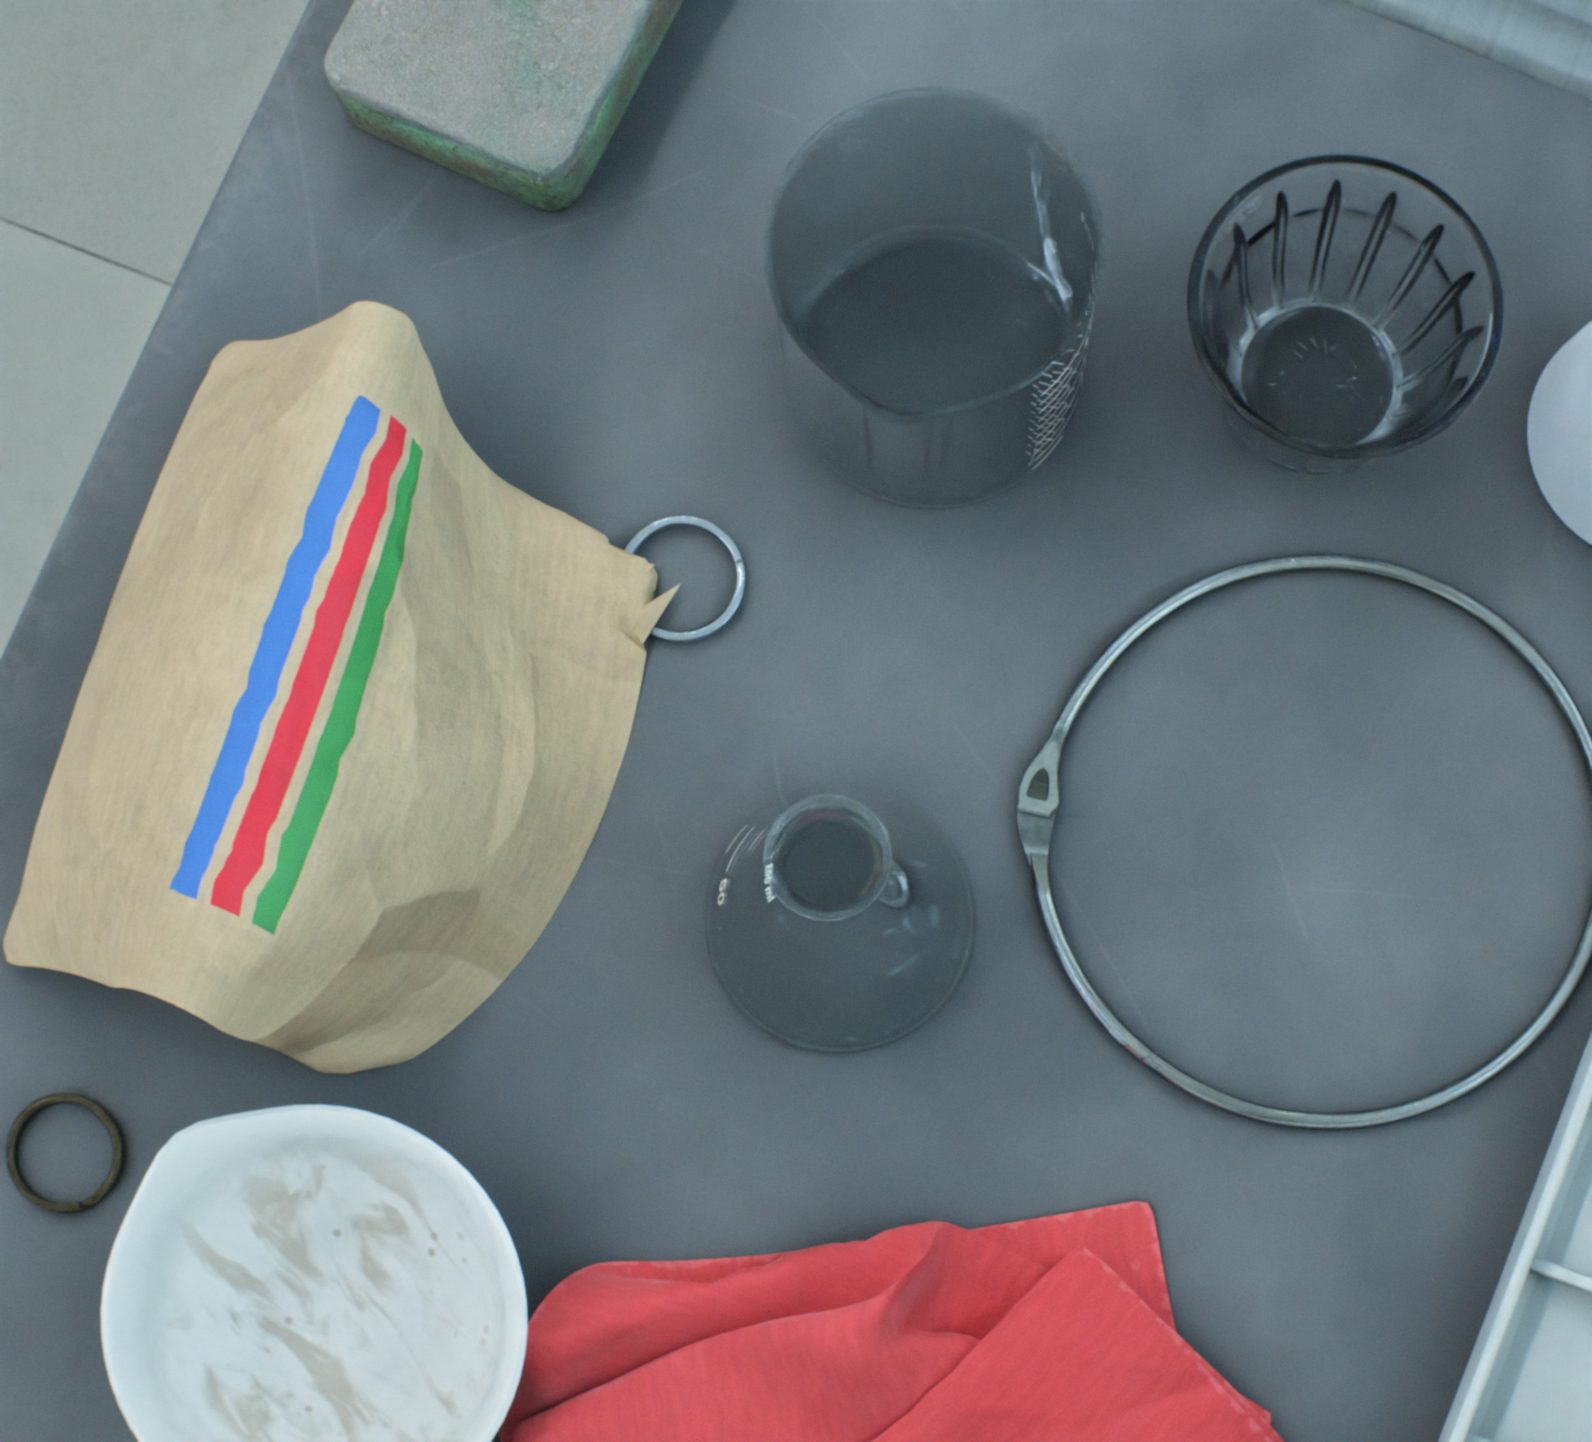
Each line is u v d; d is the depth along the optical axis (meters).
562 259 0.843
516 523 0.819
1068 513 0.828
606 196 0.846
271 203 0.848
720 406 0.835
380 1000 0.785
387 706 0.759
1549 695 0.817
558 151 0.814
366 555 0.755
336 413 0.755
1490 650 0.819
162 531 0.781
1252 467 0.829
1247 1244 0.797
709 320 0.839
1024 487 0.830
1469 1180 0.798
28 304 1.756
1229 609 0.823
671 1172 0.804
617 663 0.822
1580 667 0.818
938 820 0.817
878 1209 0.801
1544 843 0.811
